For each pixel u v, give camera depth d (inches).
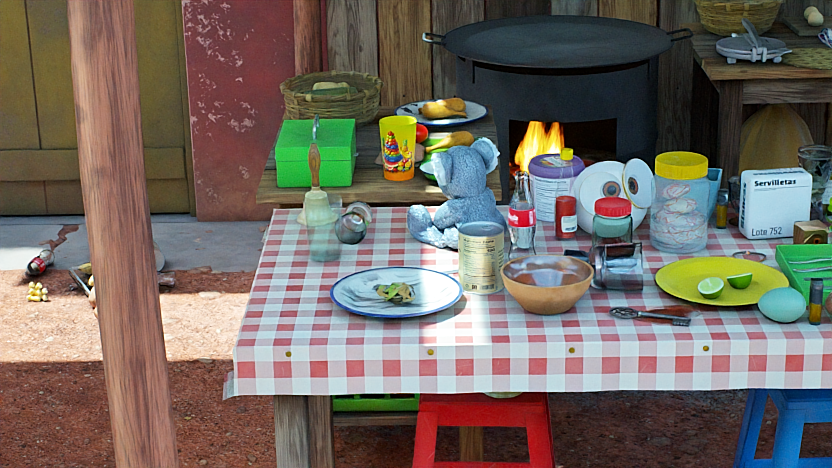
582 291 104.73
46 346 175.91
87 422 157.96
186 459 150.00
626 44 176.18
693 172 114.20
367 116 152.69
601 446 150.86
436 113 151.06
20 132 213.06
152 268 80.80
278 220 125.14
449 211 117.11
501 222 117.95
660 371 101.97
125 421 82.49
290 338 103.02
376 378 102.49
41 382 166.76
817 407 120.08
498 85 170.22
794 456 120.97
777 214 117.92
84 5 74.86
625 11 193.44
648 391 161.87
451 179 116.71
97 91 76.33
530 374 102.18
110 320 80.64
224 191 212.57
